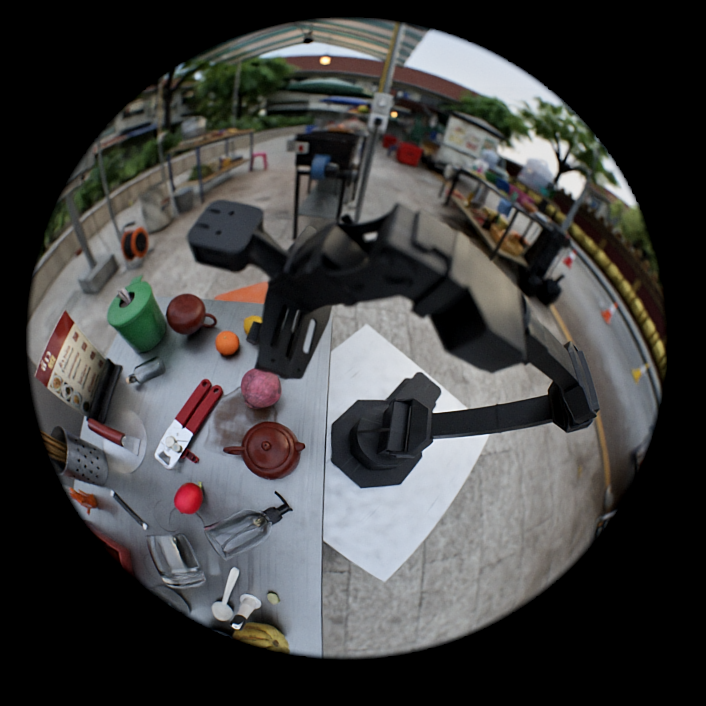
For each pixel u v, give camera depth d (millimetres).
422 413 356
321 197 1773
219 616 117
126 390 338
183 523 230
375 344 642
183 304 406
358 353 615
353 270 126
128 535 160
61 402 346
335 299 154
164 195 1441
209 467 308
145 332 373
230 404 385
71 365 207
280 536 264
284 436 316
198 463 306
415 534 356
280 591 195
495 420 281
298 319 216
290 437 322
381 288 131
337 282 138
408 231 116
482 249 2230
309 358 199
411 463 450
